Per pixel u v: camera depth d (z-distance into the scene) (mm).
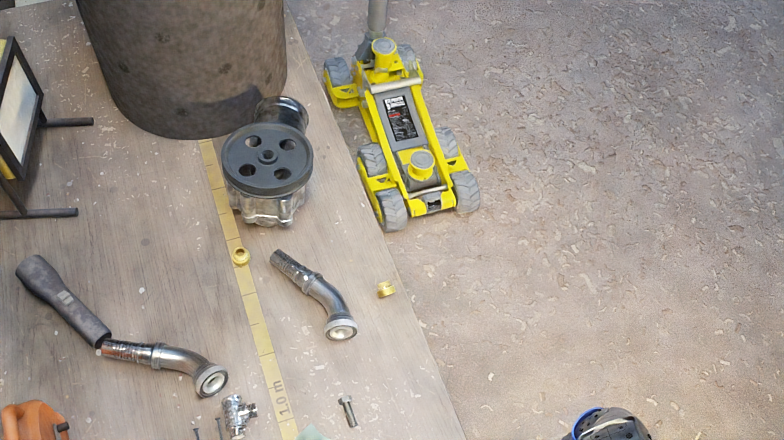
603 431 768
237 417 918
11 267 1035
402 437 945
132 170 1139
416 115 2223
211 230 1091
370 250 1092
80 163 1139
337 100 2363
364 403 966
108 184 1122
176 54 1007
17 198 1036
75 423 924
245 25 1025
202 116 1130
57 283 989
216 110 1128
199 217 1102
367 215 1125
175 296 1029
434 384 987
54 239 1064
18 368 956
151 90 1075
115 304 1016
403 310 1043
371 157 2151
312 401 963
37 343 977
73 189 1113
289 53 1297
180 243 1075
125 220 1090
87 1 962
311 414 953
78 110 1196
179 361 949
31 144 1046
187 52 1007
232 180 988
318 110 1231
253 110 1182
